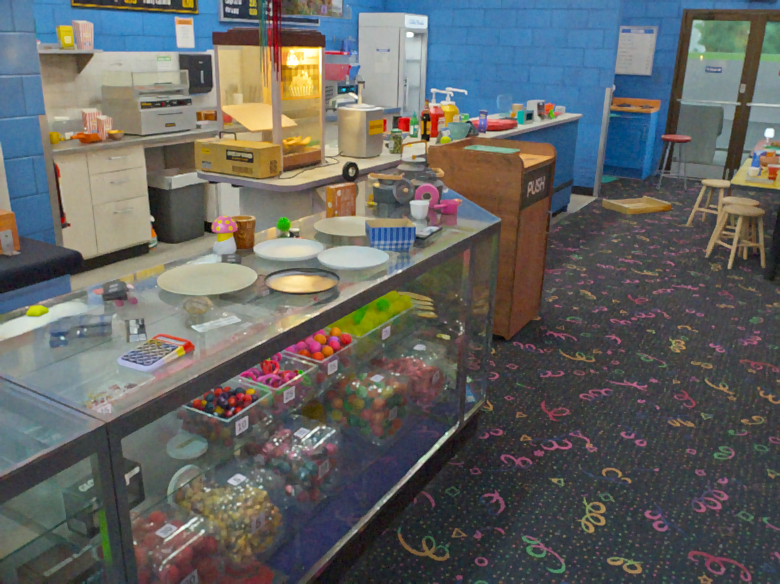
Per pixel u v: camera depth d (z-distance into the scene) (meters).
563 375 3.624
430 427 2.781
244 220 2.232
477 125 5.318
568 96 7.883
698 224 6.884
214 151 3.302
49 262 1.842
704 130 10.550
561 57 7.803
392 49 8.144
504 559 2.309
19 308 1.729
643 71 9.236
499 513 2.537
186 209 5.760
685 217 7.160
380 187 2.959
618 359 3.828
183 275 1.973
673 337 4.142
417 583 2.196
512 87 8.185
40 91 3.572
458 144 4.175
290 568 2.014
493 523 2.483
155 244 5.588
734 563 2.313
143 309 2.064
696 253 5.887
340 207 2.656
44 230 3.744
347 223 2.595
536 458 2.884
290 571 2.003
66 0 5.081
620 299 4.750
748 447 3.001
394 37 8.088
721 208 6.544
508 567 2.274
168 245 5.704
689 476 2.786
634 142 9.030
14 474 1.092
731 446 3.006
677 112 9.203
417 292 4.647
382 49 8.208
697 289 4.992
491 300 2.854
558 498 2.631
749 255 5.873
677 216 7.193
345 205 2.674
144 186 5.269
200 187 5.845
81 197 4.815
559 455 2.910
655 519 2.524
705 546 2.390
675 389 3.504
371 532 2.337
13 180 3.539
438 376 2.599
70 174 4.707
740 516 2.550
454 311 4.086
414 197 2.982
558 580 2.222
